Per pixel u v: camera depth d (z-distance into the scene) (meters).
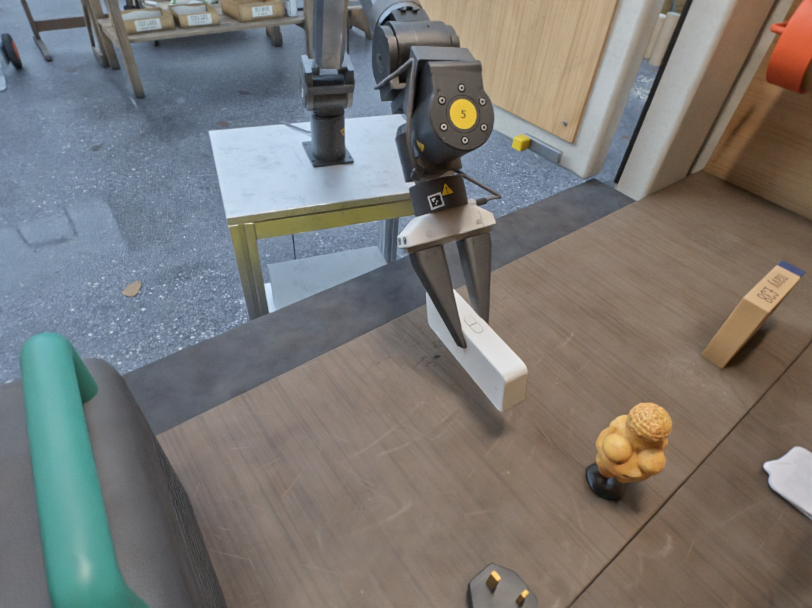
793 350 0.648
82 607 0.160
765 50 0.880
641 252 0.788
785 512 0.478
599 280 0.727
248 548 0.420
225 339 0.599
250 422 0.510
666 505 0.476
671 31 0.782
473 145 0.395
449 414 0.535
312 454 0.489
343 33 0.740
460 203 0.462
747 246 0.825
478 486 0.477
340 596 0.398
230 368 0.568
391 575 0.413
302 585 0.402
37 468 0.190
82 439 0.204
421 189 0.459
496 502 0.466
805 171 0.888
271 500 0.452
